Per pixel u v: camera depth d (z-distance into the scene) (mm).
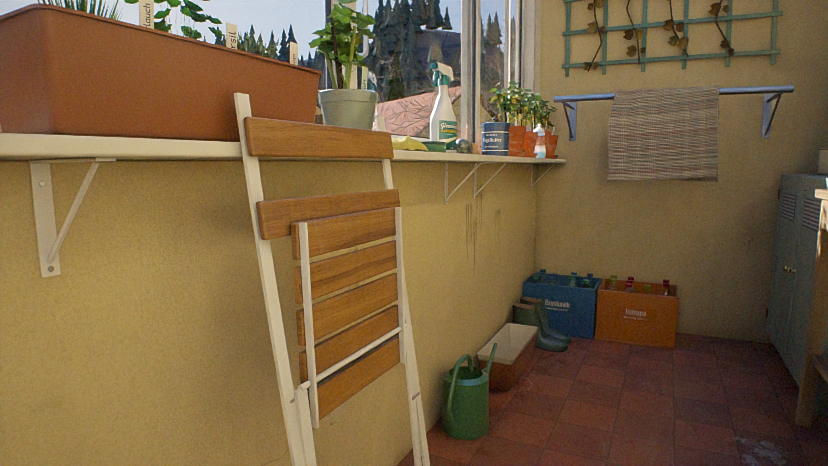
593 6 2761
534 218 3020
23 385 606
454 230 1876
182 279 818
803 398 1712
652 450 1620
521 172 2689
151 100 592
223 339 904
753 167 2515
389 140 1019
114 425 720
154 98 595
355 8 1282
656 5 2618
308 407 750
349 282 850
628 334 2603
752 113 2485
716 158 2264
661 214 2745
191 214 826
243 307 945
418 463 1063
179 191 802
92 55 521
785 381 2109
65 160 560
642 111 2378
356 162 1261
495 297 2397
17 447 602
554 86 2916
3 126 547
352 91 1015
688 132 2299
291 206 740
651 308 2535
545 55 2916
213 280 876
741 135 2521
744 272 2594
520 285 2813
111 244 704
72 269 656
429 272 1697
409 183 1527
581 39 2814
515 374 2136
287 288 1055
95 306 688
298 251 730
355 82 1304
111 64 541
